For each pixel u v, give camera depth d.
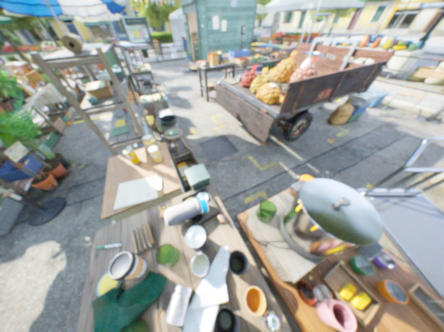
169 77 5.954
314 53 3.031
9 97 2.225
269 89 1.729
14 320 1.077
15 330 1.041
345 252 0.675
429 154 2.177
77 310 1.103
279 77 2.005
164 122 2.320
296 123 2.168
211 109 3.594
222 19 5.516
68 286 1.209
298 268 0.534
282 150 2.368
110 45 1.241
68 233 1.525
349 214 0.403
